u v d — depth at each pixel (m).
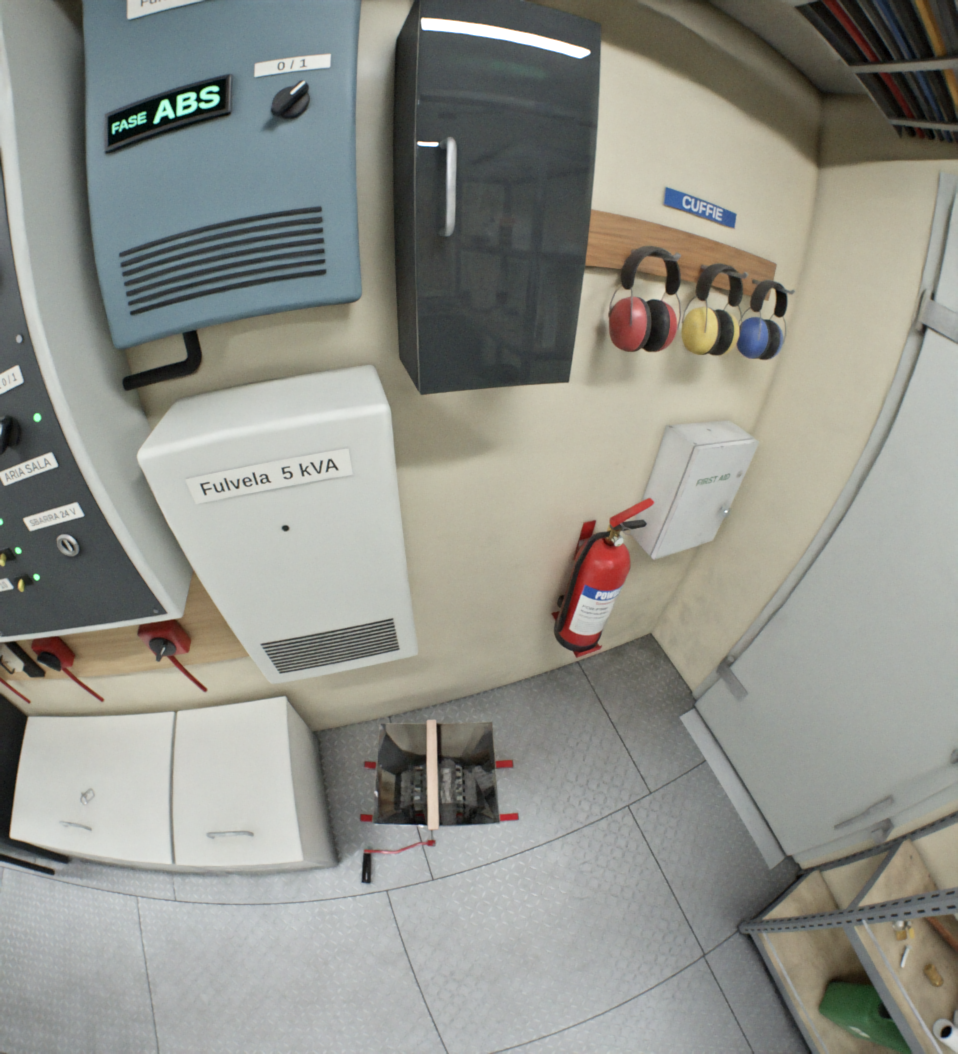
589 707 1.438
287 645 0.681
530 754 1.293
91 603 0.459
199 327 0.367
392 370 0.627
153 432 0.424
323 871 0.921
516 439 0.795
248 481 0.461
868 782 0.601
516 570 1.062
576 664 1.595
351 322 0.555
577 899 0.876
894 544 0.610
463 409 0.715
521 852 1.021
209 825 0.717
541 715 1.416
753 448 0.888
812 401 0.819
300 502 0.509
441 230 0.361
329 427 0.459
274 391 0.512
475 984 0.650
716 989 0.500
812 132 0.446
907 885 0.308
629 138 0.461
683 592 1.474
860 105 0.294
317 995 0.558
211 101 0.203
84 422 0.341
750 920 0.663
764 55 0.314
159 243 0.286
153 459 0.396
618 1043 0.418
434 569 0.957
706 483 0.903
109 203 0.228
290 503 0.505
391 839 1.037
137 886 0.677
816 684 0.844
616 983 0.612
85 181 0.237
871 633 0.675
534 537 1.001
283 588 0.592
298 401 0.480
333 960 0.675
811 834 0.752
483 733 1.160
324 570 0.597
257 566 0.549
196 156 0.244
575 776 1.222
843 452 0.757
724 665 1.217
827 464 0.812
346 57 0.224
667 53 0.340
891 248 0.445
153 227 0.272
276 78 0.217
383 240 0.492
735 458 0.885
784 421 0.923
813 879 0.671
